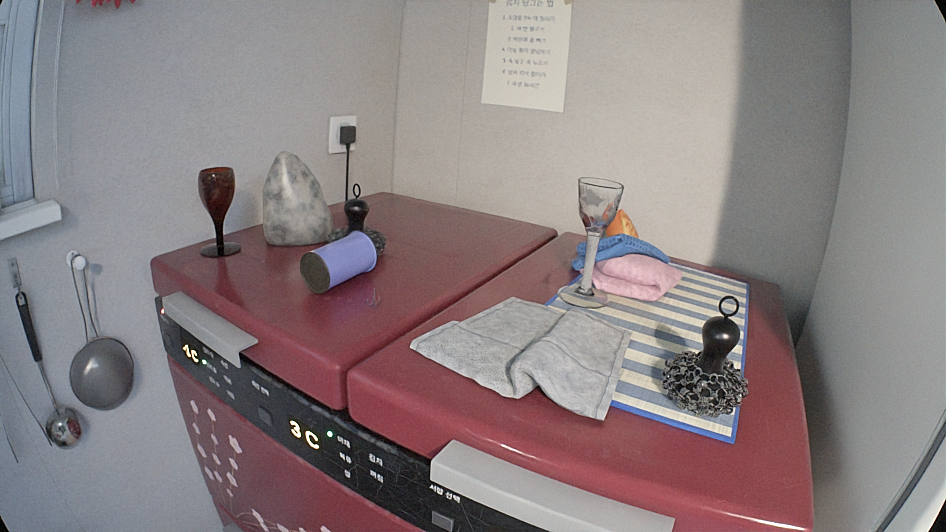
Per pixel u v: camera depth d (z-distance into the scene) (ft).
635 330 1.822
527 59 3.296
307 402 1.635
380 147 3.940
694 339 1.767
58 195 1.689
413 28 3.683
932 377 0.793
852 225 1.918
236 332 1.709
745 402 1.372
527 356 1.392
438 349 1.575
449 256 2.497
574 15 3.026
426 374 1.478
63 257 1.782
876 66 1.540
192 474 2.785
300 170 2.405
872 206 1.622
